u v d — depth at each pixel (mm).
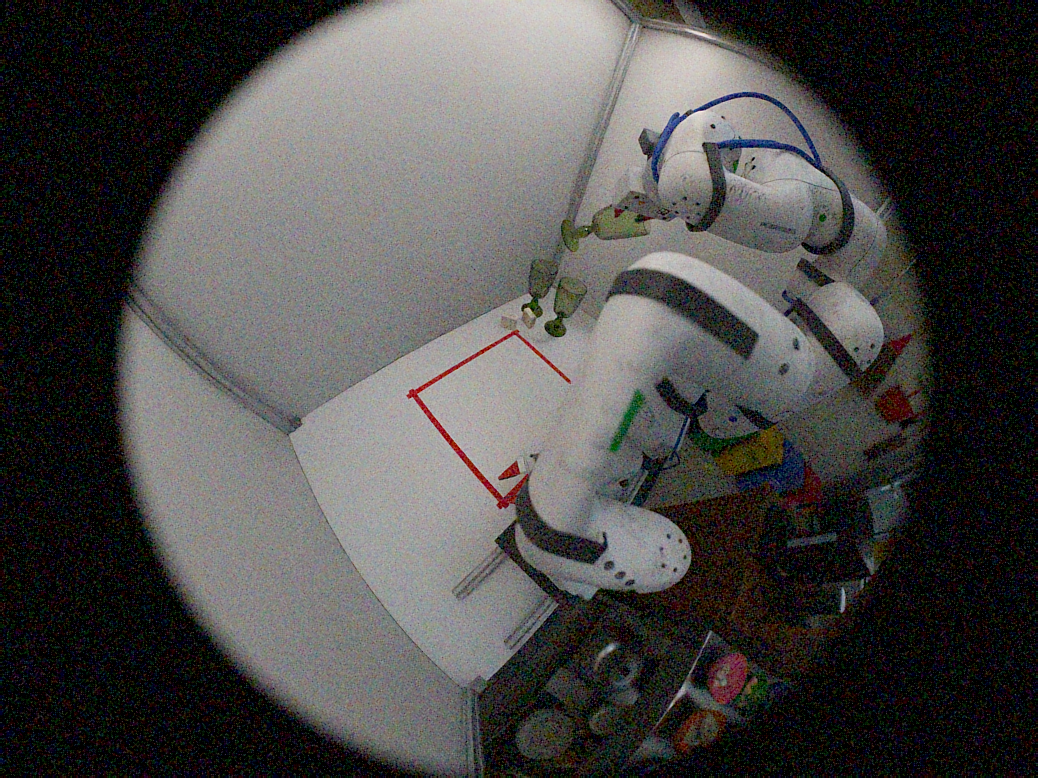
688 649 407
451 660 256
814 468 1251
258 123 103
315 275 278
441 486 419
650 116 347
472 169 339
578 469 133
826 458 1149
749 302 110
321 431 413
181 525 79
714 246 426
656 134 240
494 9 135
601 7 169
